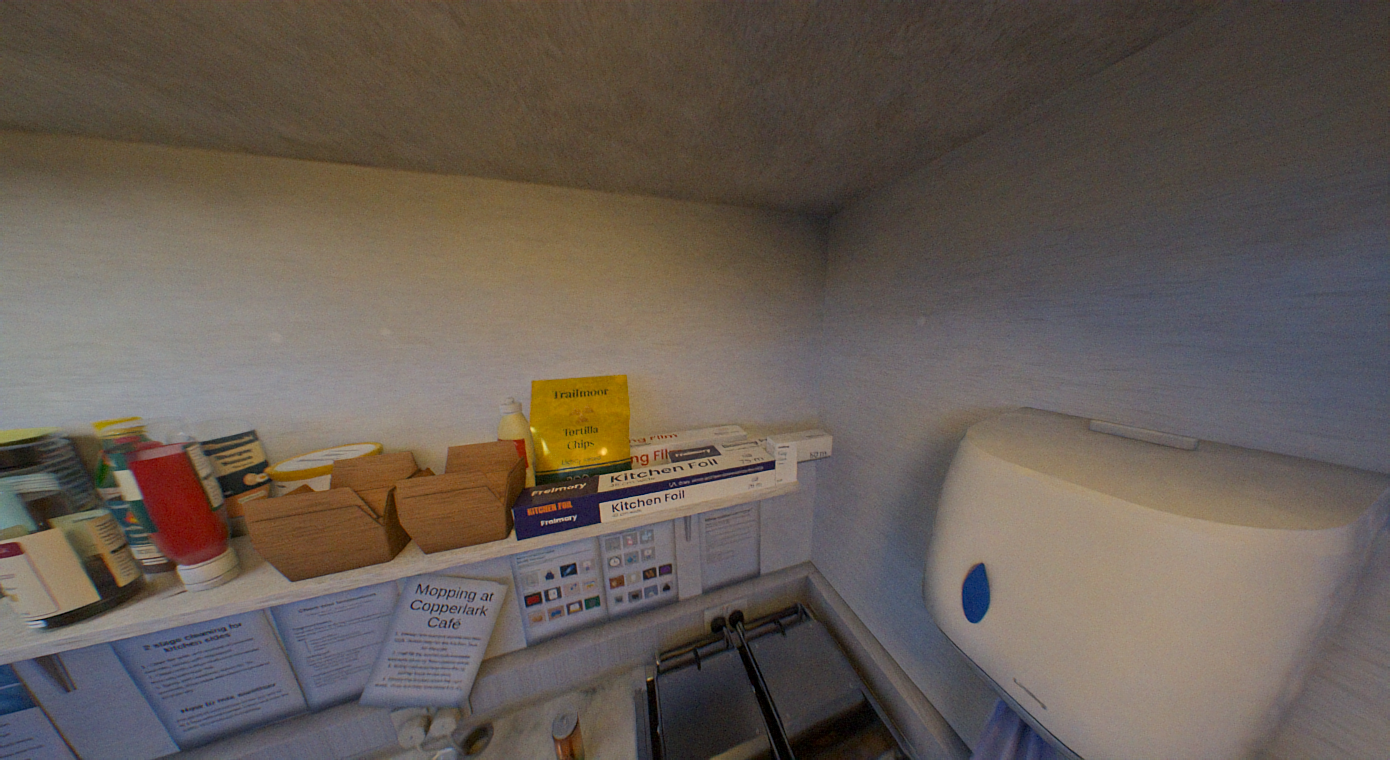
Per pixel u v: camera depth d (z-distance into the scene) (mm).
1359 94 232
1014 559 304
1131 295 346
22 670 490
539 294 627
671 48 311
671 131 442
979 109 412
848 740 643
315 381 540
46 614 311
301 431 548
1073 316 392
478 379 622
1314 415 259
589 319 667
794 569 1005
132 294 451
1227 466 263
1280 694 214
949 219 524
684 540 864
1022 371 447
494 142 455
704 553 891
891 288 645
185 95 346
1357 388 242
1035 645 288
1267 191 269
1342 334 246
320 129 413
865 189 649
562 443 539
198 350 486
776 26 291
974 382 509
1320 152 247
